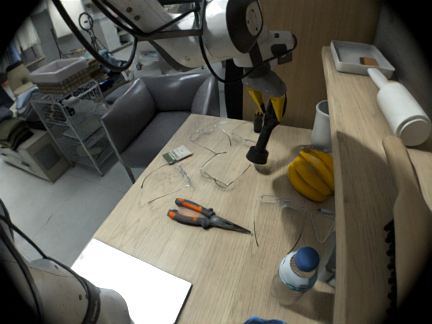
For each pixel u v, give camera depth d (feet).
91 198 5.619
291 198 1.976
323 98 2.603
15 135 5.120
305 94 2.657
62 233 4.831
